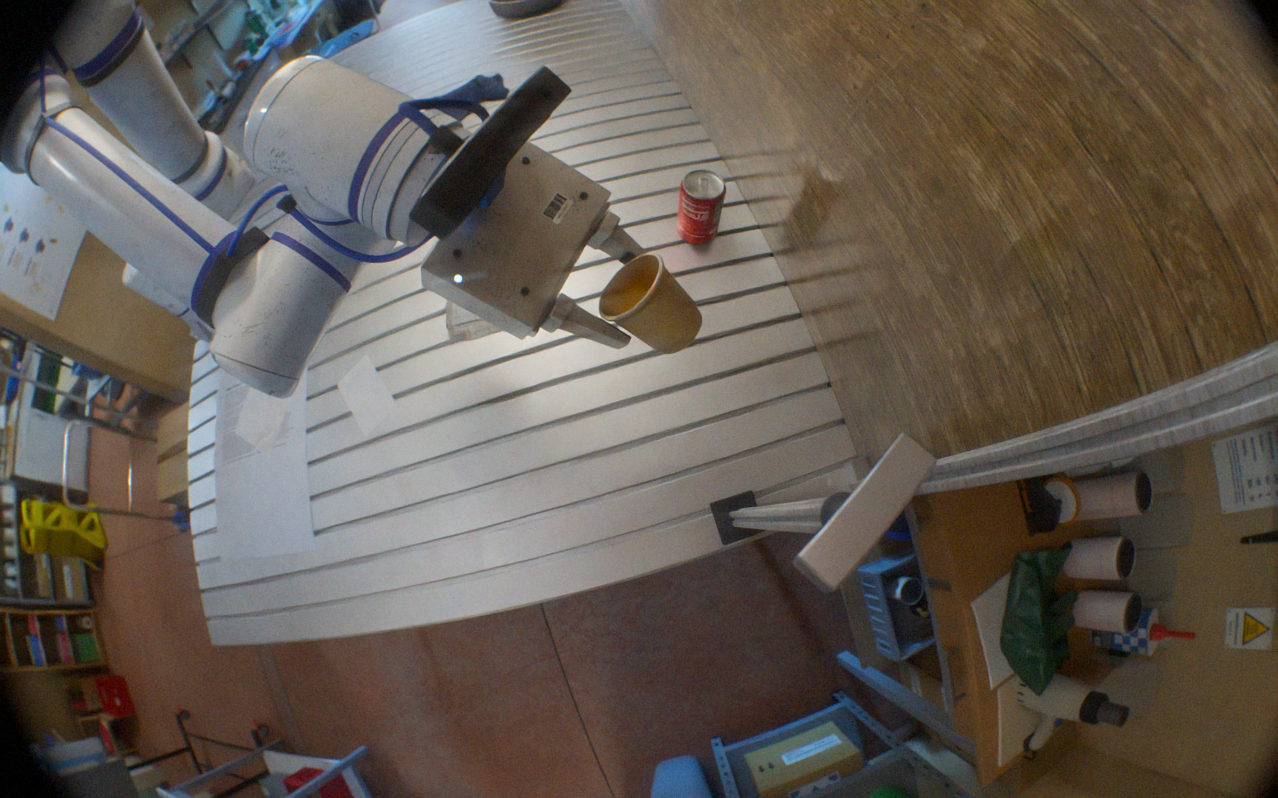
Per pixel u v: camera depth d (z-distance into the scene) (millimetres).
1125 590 454
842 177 415
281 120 160
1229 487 289
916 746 1072
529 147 271
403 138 198
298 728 1115
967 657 548
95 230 115
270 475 556
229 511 534
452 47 848
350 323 627
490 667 1270
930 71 230
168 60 552
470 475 572
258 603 499
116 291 675
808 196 500
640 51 819
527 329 275
